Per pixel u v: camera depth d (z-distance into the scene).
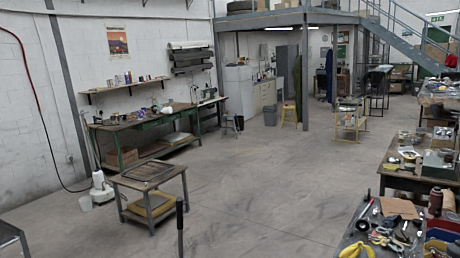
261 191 4.223
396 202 2.109
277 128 7.140
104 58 5.140
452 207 2.090
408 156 2.725
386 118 7.314
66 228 3.680
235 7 7.178
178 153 5.951
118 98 5.437
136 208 3.619
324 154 5.380
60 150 4.679
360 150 5.449
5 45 4.010
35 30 4.256
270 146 5.969
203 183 4.592
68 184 4.835
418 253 1.635
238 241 3.210
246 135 6.777
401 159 2.823
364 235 1.805
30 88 4.264
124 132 5.609
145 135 6.019
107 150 5.354
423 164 2.468
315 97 10.397
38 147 4.419
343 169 4.735
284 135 6.587
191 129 6.719
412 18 11.992
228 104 7.974
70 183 4.860
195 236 3.346
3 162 4.103
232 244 3.170
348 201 3.826
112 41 5.227
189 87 6.937
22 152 4.260
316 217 3.536
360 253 1.661
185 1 6.582
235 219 3.607
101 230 3.586
